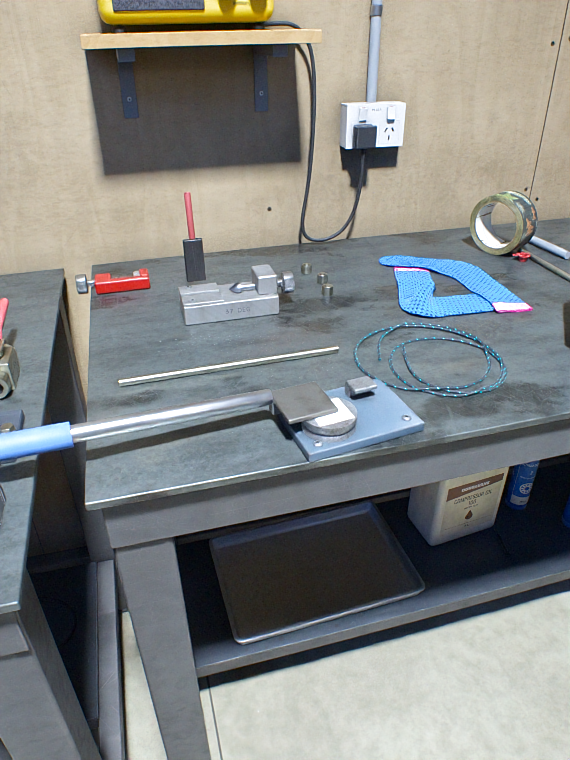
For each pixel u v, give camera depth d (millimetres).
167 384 721
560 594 1495
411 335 826
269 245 1167
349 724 1224
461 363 758
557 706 1246
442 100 1106
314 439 606
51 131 957
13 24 867
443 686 1292
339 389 686
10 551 495
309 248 1138
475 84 1107
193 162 1045
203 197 1082
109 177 1020
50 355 787
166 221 1087
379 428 621
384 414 643
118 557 616
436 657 1352
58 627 1200
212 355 782
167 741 832
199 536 1429
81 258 1080
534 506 1487
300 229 1167
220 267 1056
